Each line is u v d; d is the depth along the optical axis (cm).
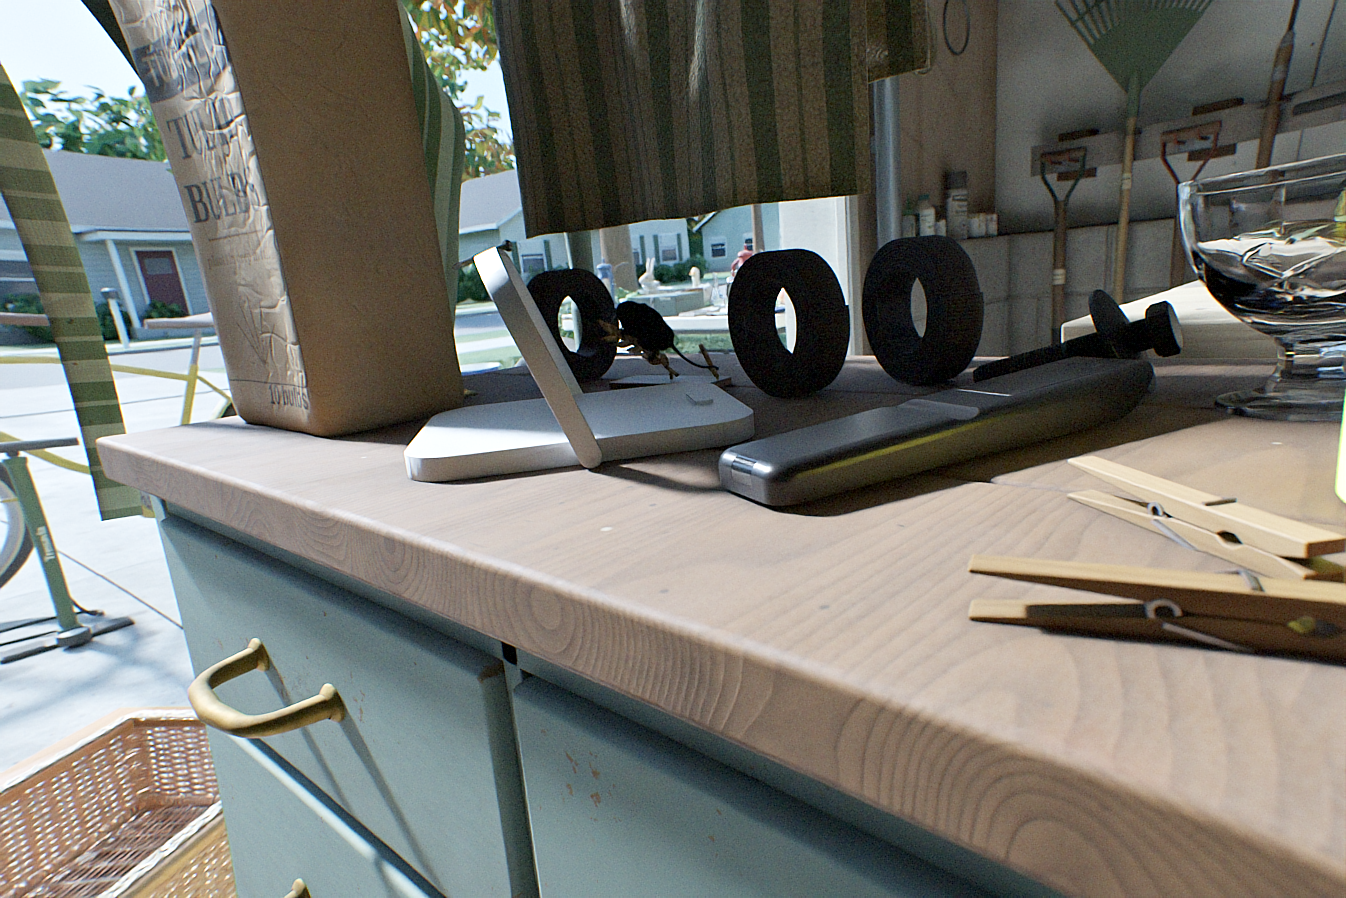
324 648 42.7
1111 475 25.5
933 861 19.8
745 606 21.4
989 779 15.6
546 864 31.5
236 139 49.5
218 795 160.8
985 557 19.8
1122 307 66.5
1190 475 29.1
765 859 22.7
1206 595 17.5
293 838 53.9
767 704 19.3
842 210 217.2
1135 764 14.1
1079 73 261.9
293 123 48.2
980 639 18.7
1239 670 16.7
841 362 50.0
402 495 36.0
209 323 291.6
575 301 68.5
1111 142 250.6
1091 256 261.4
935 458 31.8
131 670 227.5
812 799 22.1
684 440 39.3
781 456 29.7
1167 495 23.4
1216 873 13.3
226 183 52.3
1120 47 243.8
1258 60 235.0
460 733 34.1
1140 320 41.9
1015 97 275.6
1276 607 17.1
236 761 59.4
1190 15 233.0
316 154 49.3
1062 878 15.1
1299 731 14.8
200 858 127.7
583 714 28.1
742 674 19.6
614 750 26.6
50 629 263.9
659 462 37.8
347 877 48.2
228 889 133.1
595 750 27.4
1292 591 17.1
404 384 54.6
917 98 243.0
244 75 46.8
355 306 51.7
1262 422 35.3
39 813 149.5
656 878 26.6
